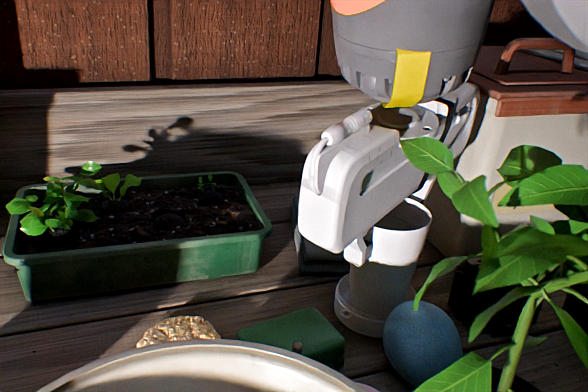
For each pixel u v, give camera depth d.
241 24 0.692
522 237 0.207
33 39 0.617
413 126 0.412
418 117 0.419
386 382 0.438
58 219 0.495
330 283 0.554
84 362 0.435
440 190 0.601
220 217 0.561
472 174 0.545
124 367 0.327
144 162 0.677
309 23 0.723
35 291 0.485
